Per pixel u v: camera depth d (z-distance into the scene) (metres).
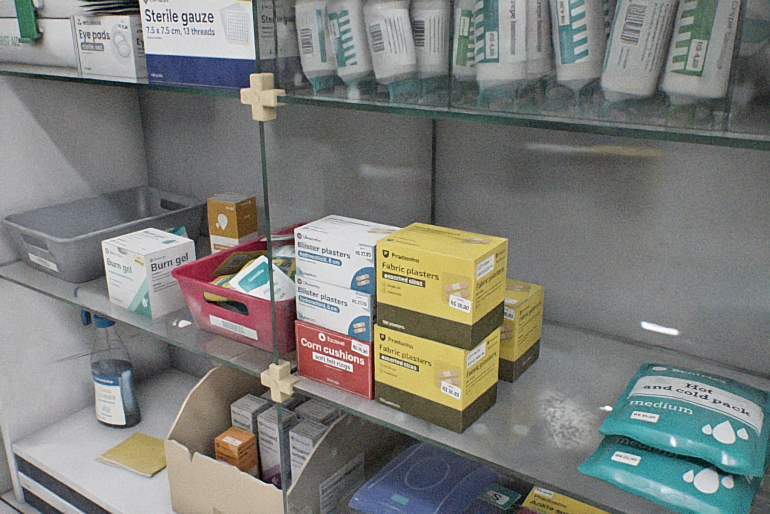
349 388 0.740
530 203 0.883
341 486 0.941
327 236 0.703
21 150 1.108
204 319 0.864
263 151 1.121
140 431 1.220
